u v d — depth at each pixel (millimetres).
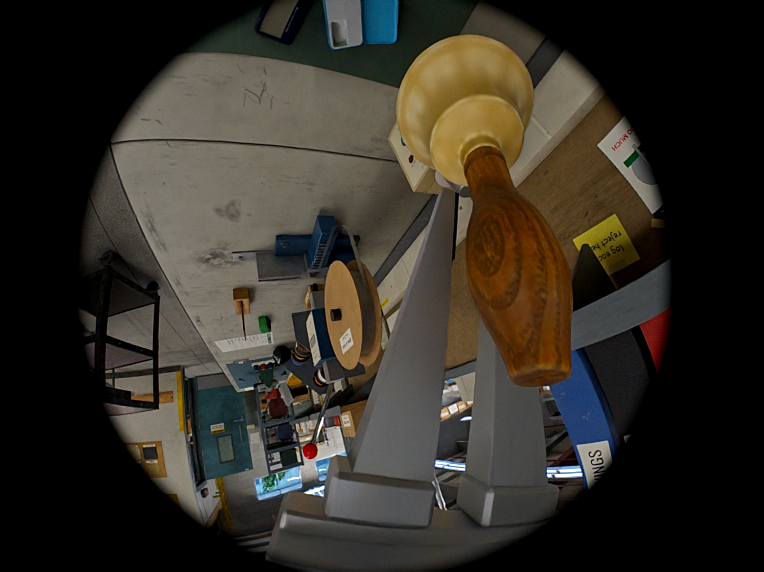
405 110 146
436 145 118
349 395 1597
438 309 85
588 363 243
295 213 624
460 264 761
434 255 93
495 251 62
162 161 403
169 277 686
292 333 1428
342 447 6984
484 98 101
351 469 64
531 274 55
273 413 4031
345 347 490
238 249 677
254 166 478
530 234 60
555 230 509
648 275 175
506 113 102
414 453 67
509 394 78
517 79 121
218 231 597
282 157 480
